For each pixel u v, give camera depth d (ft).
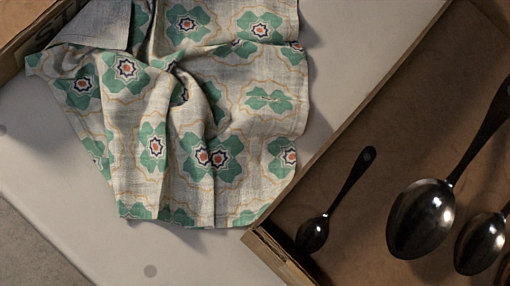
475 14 2.118
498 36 2.093
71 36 1.974
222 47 2.012
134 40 2.021
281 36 2.056
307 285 1.692
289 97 2.016
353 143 1.972
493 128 1.954
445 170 1.944
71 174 1.952
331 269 1.853
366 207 1.910
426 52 2.069
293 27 2.054
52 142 1.982
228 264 1.872
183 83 2.001
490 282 1.832
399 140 1.975
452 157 1.957
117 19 2.005
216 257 1.878
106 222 1.909
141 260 1.875
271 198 1.897
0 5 2.107
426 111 2.005
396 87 2.030
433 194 1.891
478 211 1.903
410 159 1.956
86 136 1.983
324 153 1.923
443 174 1.940
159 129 1.906
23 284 4.234
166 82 1.944
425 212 1.893
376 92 1.871
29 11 2.100
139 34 2.033
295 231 1.888
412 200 1.893
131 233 1.899
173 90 1.948
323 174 1.942
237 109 1.984
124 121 1.949
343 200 1.917
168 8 2.108
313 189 1.927
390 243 1.837
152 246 1.888
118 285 1.853
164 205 1.859
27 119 2.004
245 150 1.959
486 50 2.075
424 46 2.076
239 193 1.933
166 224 1.908
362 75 2.056
